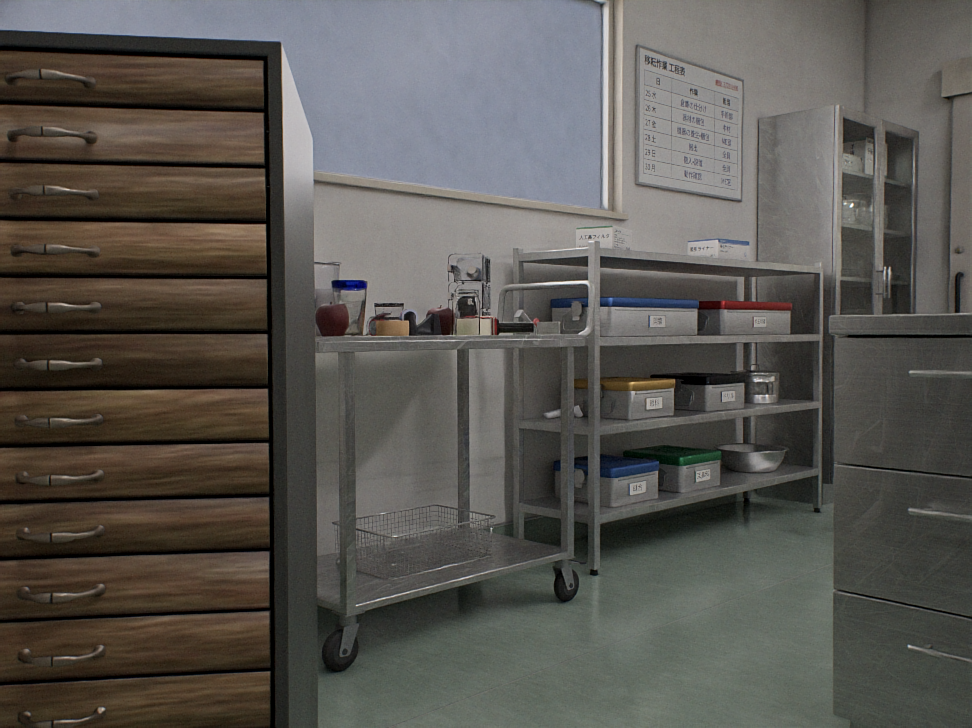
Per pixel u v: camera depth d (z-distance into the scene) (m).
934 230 5.205
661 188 4.120
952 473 1.622
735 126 4.509
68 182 0.858
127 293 0.867
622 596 2.953
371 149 3.143
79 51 0.861
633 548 3.597
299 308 1.046
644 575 3.204
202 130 0.869
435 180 3.340
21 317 0.857
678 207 4.226
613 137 3.965
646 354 4.088
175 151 0.867
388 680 2.256
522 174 3.645
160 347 0.872
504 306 3.478
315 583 1.291
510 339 2.646
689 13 4.245
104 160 0.861
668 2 4.134
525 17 3.636
